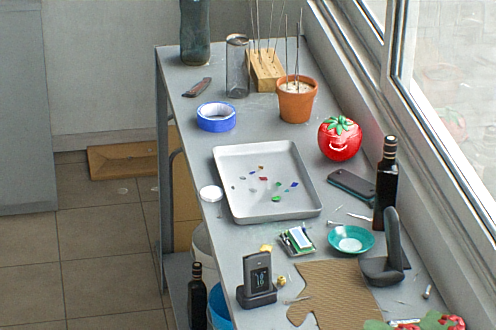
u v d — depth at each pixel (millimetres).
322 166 2755
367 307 2311
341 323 2268
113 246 3921
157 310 3642
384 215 2319
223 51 3253
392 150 2433
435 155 2466
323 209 2604
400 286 2375
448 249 2340
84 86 4311
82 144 4428
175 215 3793
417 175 2562
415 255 2465
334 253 2466
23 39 3664
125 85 4341
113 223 4034
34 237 3958
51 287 3730
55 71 4256
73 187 4220
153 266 3831
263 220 2548
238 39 2970
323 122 2760
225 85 3086
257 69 3075
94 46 4233
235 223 2553
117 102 4373
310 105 2907
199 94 3042
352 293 2347
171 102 3007
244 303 2296
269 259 2282
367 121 2833
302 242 2459
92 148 4414
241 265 2426
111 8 4167
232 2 4246
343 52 3060
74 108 4351
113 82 4325
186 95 3027
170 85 3081
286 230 2534
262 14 3990
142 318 3608
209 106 2932
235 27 4302
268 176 2713
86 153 4417
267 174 2721
